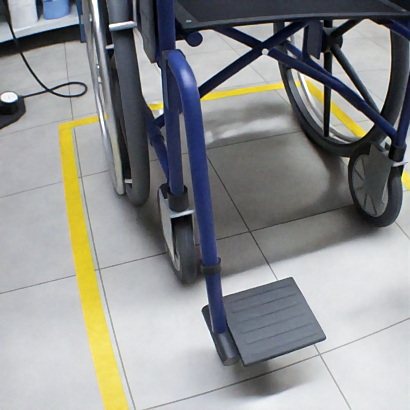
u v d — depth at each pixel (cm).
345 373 75.3
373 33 200.9
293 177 115.1
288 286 74.9
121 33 64.7
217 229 101.2
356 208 106.9
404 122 81.6
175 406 70.6
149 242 97.9
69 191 110.2
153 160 119.7
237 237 99.4
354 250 97.0
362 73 163.9
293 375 75.2
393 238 99.7
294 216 104.6
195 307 85.7
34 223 101.6
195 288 89.1
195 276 83.8
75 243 97.1
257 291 73.9
